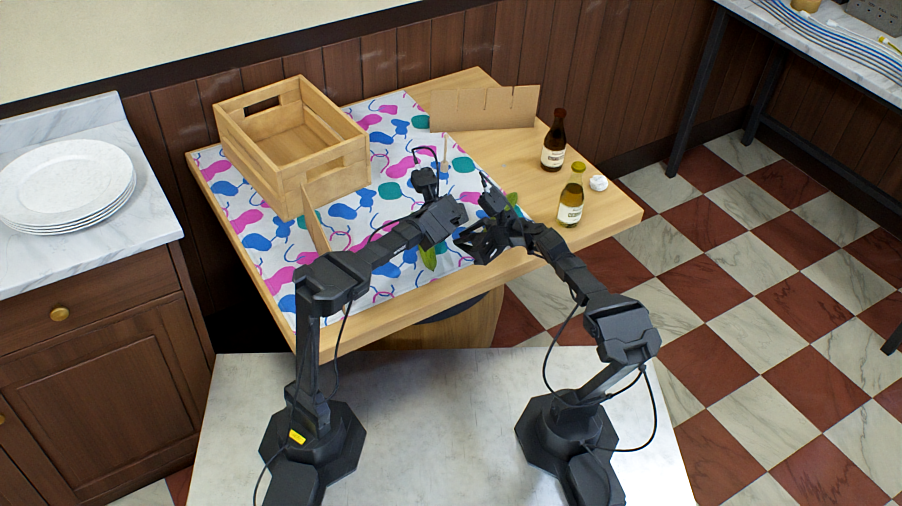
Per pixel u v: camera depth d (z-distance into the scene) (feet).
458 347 6.246
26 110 5.093
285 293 4.915
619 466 4.798
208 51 5.550
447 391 5.153
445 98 6.028
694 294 8.463
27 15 4.705
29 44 4.825
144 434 5.888
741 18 8.019
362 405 5.041
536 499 4.611
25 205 4.602
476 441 4.884
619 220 5.588
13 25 4.697
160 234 4.615
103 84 5.273
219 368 5.203
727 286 8.576
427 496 4.593
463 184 5.800
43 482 5.592
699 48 8.986
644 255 8.880
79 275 4.551
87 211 4.530
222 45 5.580
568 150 6.180
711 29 8.421
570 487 4.641
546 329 7.999
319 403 4.272
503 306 8.206
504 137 6.270
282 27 5.756
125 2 4.987
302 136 6.093
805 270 8.821
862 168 9.390
